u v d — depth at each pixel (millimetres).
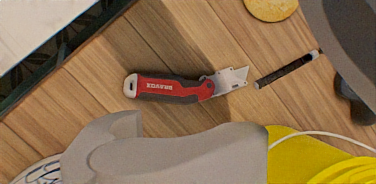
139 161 183
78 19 1261
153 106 459
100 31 426
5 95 1239
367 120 529
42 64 1176
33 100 414
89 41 423
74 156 191
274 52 495
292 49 502
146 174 172
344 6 159
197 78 469
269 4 467
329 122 547
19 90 1156
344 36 162
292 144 434
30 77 1158
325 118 543
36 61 1247
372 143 581
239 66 483
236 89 489
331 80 532
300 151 413
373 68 162
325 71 526
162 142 204
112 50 429
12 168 422
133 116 261
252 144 217
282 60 501
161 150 194
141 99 452
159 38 443
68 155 192
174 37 449
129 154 191
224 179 201
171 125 471
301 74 515
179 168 179
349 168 357
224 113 491
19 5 365
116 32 427
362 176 337
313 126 539
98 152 194
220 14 461
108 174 173
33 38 375
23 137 419
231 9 464
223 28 466
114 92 440
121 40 430
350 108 551
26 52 376
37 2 369
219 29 464
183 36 452
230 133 218
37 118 420
